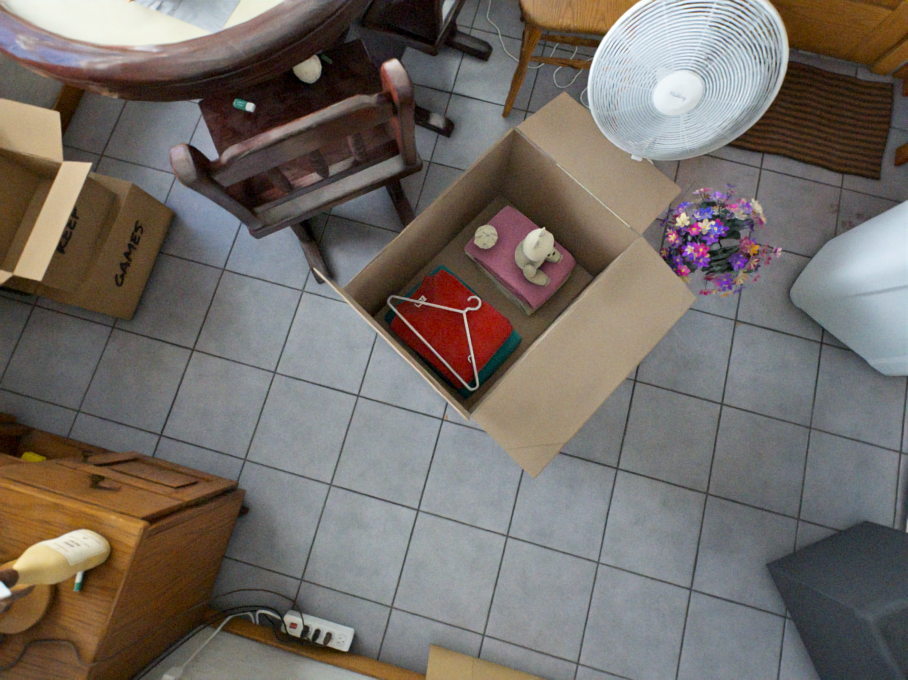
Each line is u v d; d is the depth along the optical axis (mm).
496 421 1161
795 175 1725
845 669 1276
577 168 1286
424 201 1708
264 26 945
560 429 1193
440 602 1460
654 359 1600
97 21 990
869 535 1419
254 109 1246
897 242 1241
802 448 1545
